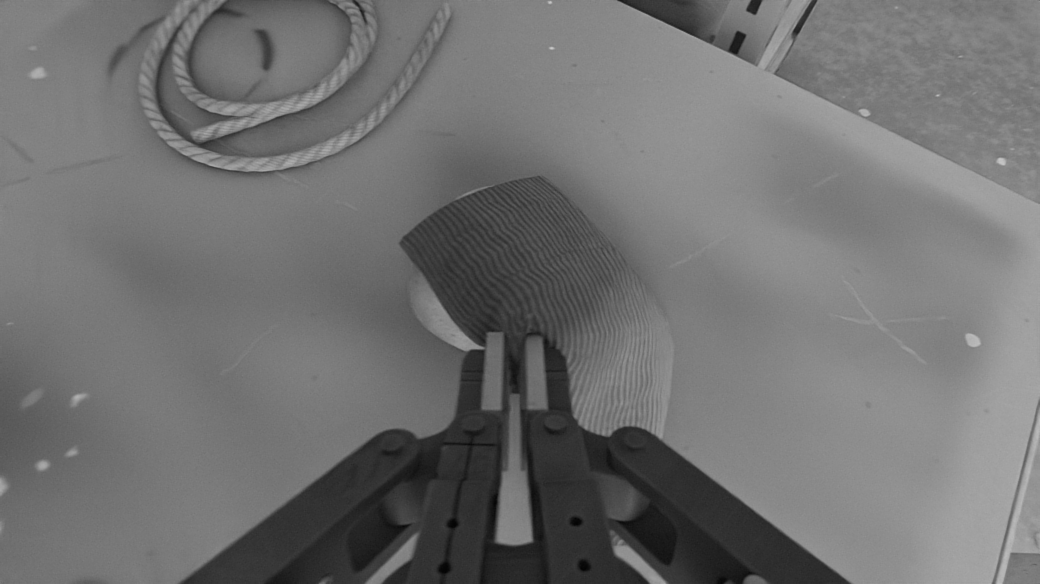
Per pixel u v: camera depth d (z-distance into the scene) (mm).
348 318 245
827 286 261
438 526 102
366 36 303
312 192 270
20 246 252
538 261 184
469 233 190
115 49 302
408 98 296
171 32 301
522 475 221
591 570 95
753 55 432
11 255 250
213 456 219
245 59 303
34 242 253
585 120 295
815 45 1509
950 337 253
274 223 262
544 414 136
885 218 278
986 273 268
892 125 1405
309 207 267
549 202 205
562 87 304
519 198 204
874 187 285
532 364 155
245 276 251
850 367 245
